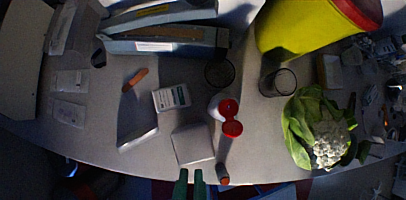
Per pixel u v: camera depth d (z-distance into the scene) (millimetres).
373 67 388
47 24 316
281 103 408
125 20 249
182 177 173
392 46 298
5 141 369
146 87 382
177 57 390
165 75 386
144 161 374
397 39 317
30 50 273
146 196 1316
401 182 1439
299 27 224
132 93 378
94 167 1083
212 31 328
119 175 1259
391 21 259
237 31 387
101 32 272
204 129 307
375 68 378
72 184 716
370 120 445
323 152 259
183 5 215
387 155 460
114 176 1176
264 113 403
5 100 199
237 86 400
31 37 264
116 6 279
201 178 175
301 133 293
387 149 460
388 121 446
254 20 411
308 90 329
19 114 253
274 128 404
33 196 492
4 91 194
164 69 387
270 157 401
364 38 345
